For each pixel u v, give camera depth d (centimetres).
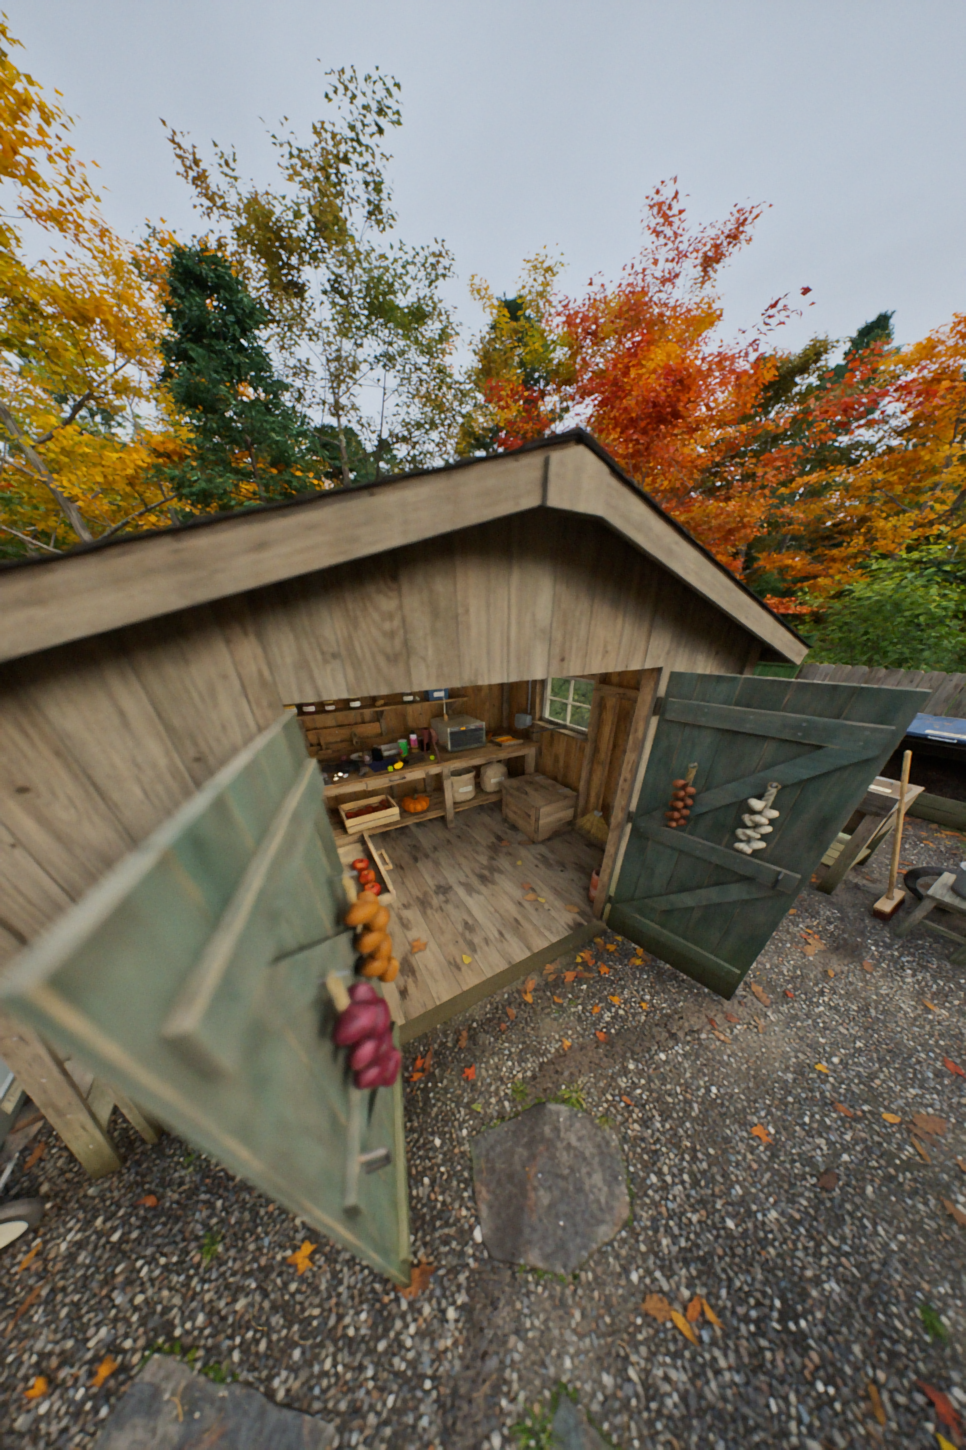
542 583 90.4
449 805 290.8
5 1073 114.6
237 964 31.5
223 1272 96.0
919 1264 96.0
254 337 747.1
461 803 308.4
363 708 257.6
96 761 62.5
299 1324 88.8
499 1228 102.1
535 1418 77.9
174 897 27.7
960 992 165.7
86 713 59.1
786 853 121.2
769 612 125.6
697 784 134.1
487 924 205.6
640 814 157.0
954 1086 132.6
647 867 165.1
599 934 198.7
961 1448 74.8
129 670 59.4
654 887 166.6
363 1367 83.4
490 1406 79.0
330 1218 47.4
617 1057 142.5
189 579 48.6
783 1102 128.7
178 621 59.7
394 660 80.5
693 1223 102.9
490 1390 80.8
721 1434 76.2
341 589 69.3
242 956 32.6
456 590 80.4
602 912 203.3
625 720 226.7
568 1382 81.6
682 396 906.7
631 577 103.8
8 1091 100.6
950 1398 79.4
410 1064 141.1
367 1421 77.7
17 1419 78.4
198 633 61.6
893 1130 121.1
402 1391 80.8
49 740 58.4
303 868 60.3
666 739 136.1
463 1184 110.7
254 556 50.8
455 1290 93.1
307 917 58.2
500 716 348.1
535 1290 92.9
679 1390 80.6
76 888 69.6
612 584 101.4
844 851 212.1
